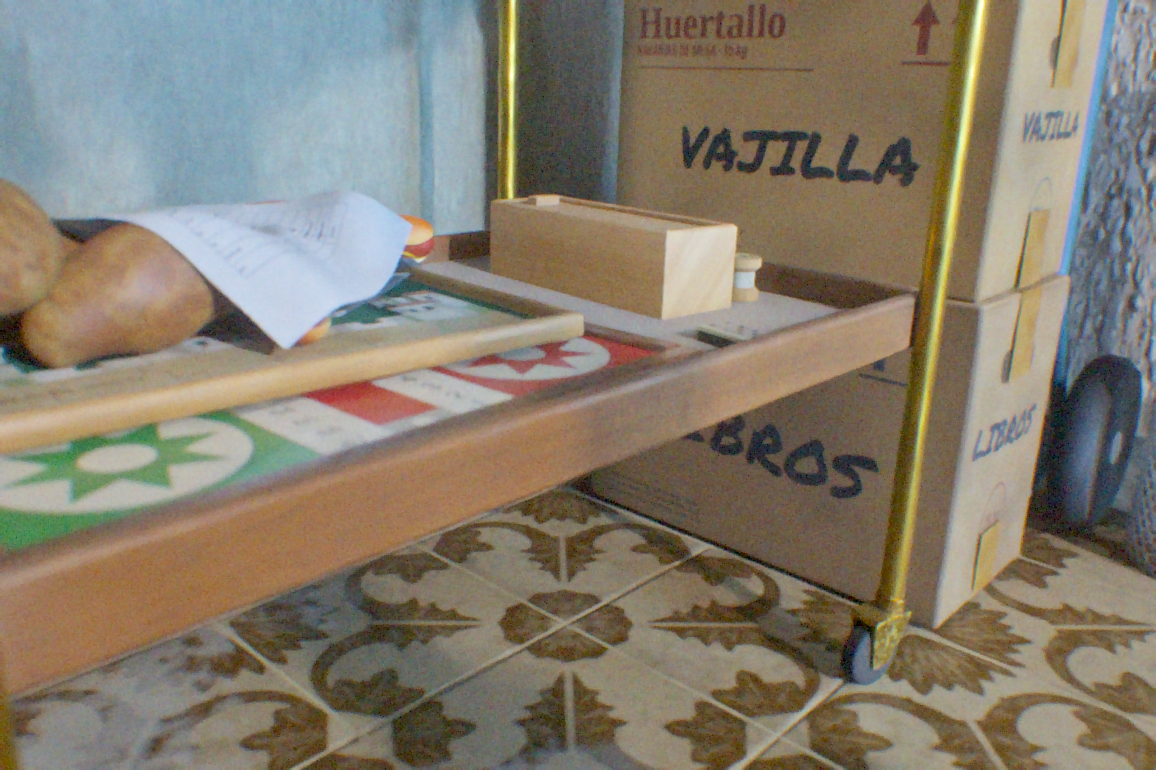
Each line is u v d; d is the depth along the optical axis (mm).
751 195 826
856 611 712
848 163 762
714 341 597
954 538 775
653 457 957
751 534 895
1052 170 766
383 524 352
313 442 386
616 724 669
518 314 565
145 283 431
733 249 692
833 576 844
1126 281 1031
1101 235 1039
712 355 494
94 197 791
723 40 815
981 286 714
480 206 1098
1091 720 690
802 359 557
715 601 834
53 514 317
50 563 268
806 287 737
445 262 842
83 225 465
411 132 1006
